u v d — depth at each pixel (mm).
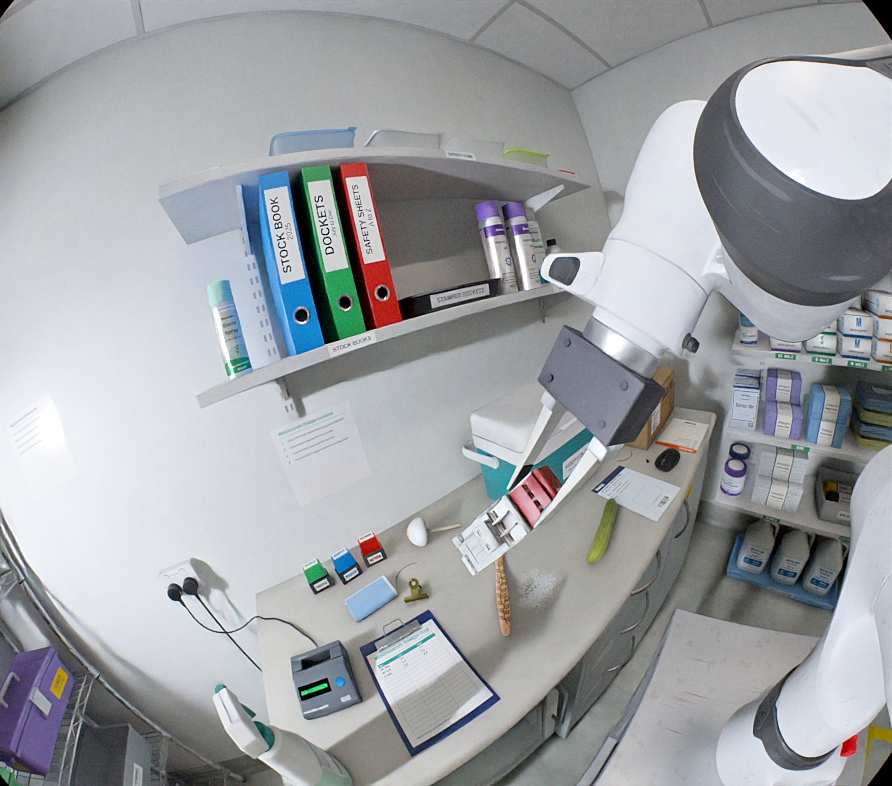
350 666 413
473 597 537
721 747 107
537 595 497
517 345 1013
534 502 274
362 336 489
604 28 595
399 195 680
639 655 827
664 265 140
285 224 401
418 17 588
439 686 365
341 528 747
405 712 326
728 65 415
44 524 278
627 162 1097
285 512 664
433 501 896
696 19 349
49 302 281
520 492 283
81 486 363
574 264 204
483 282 641
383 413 782
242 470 602
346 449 736
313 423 686
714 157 60
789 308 71
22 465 245
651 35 552
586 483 769
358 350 729
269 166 362
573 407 211
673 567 829
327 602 587
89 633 314
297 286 428
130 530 440
